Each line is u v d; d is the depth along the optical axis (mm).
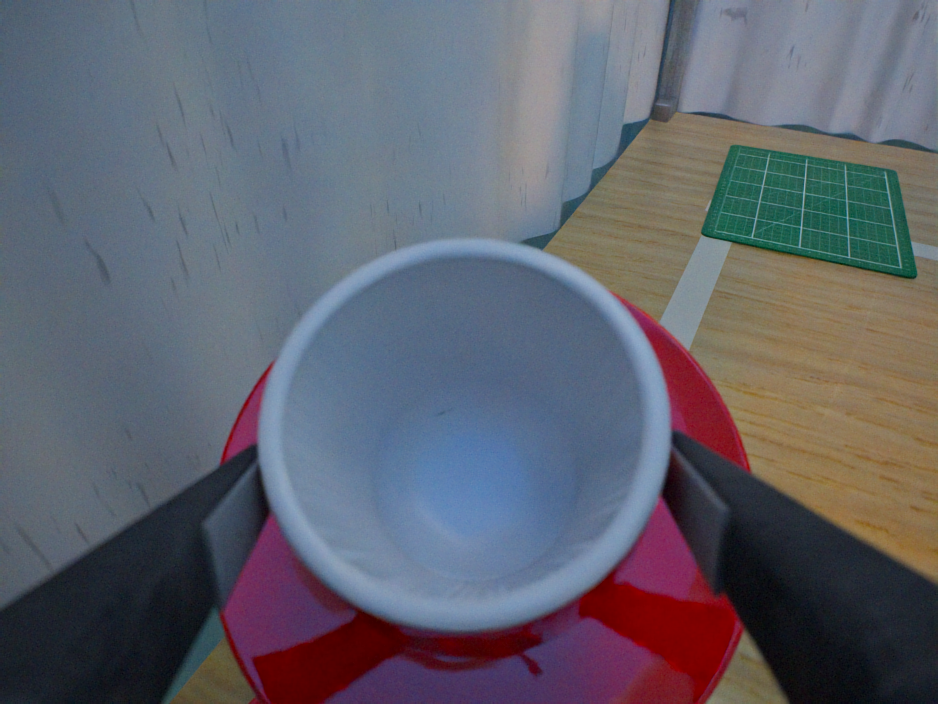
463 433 175
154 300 259
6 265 216
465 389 172
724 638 154
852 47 866
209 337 291
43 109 202
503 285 133
